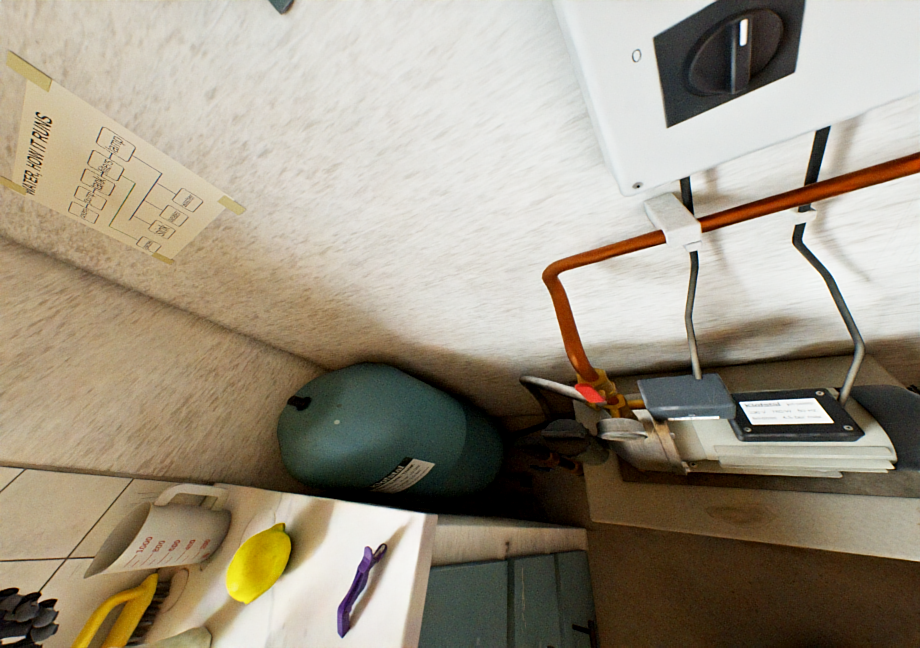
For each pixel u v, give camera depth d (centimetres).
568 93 29.1
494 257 49.3
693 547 80.4
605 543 89.9
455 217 43.1
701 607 73.1
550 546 72.0
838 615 63.4
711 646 68.6
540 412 124.8
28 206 49.8
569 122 31.2
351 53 28.1
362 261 53.4
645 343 68.3
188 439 69.2
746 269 46.2
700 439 52.7
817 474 52.4
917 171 24.7
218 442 73.4
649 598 78.2
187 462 67.7
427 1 24.6
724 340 63.9
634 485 66.0
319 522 46.9
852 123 28.9
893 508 47.5
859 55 19.2
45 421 54.4
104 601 48.7
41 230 54.8
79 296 63.0
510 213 41.6
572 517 98.3
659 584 79.0
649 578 80.6
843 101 21.3
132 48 29.4
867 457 43.9
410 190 40.0
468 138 33.6
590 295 55.4
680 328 61.7
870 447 42.9
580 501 100.2
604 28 19.3
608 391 42.7
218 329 81.7
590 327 64.7
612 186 36.8
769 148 31.5
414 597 33.8
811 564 69.4
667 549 82.6
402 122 32.8
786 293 49.8
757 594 70.3
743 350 66.7
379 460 63.0
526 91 29.3
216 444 72.9
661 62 20.3
